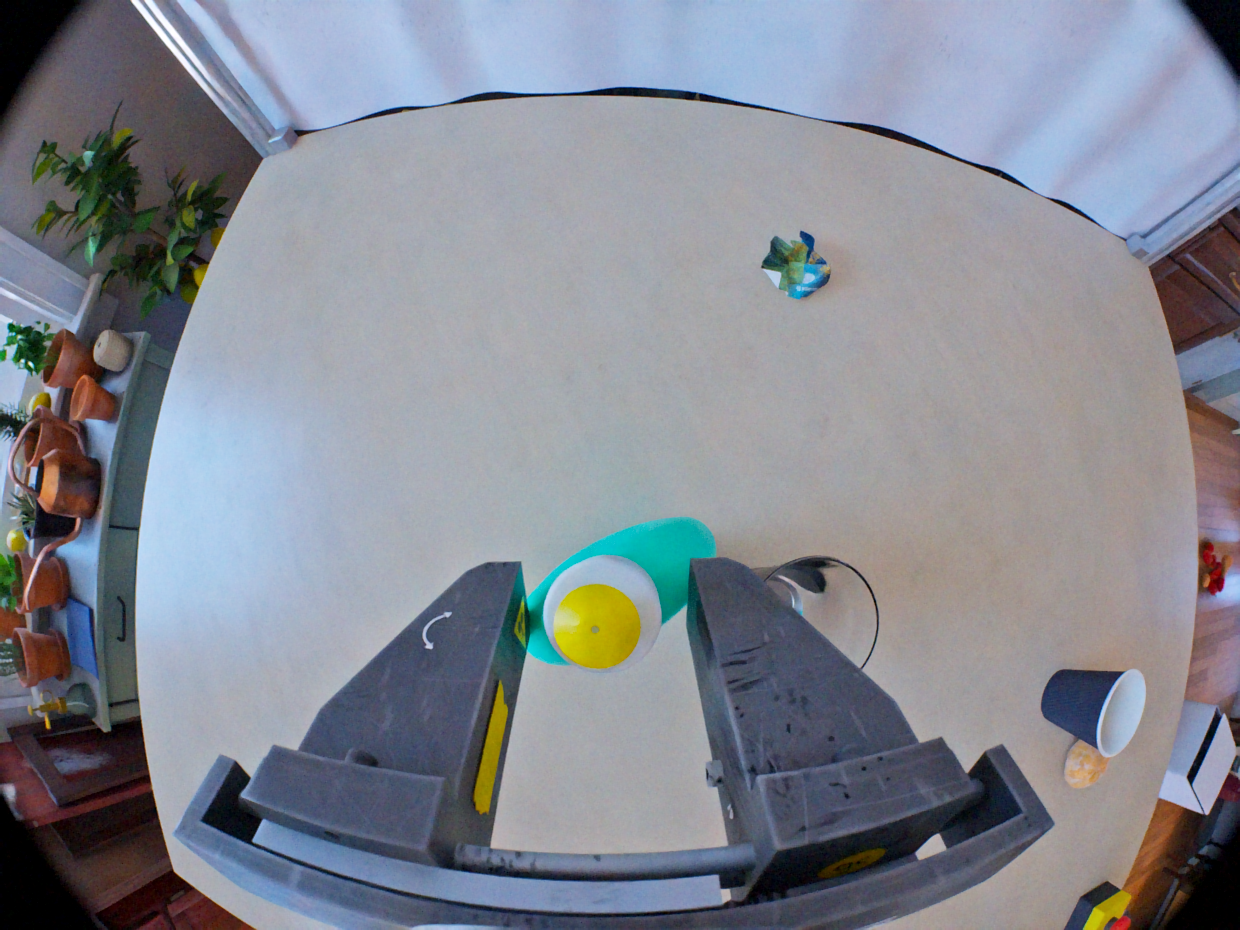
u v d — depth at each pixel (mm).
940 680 300
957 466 335
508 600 107
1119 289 373
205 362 374
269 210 413
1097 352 354
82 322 528
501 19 326
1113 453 331
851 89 365
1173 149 217
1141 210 326
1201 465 1054
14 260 311
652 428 346
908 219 384
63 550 476
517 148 408
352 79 377
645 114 415
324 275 386
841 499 332
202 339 380
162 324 816
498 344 363
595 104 420
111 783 373
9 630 327
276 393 362
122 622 510
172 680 304
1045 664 294
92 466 486
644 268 373
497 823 286
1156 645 283
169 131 624
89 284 538
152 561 330
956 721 291
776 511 332
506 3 306
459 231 388
